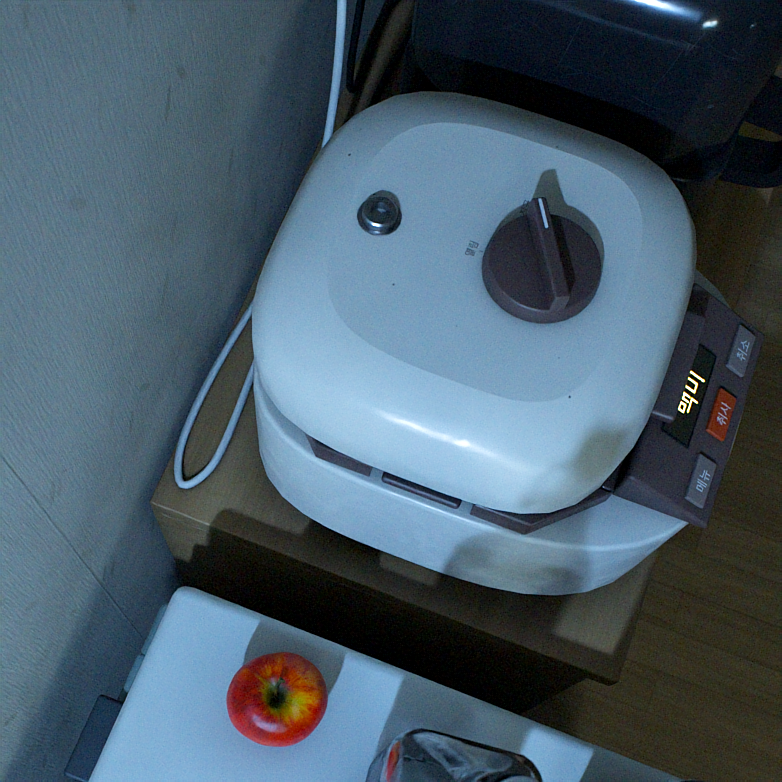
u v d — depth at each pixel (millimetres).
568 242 560
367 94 905
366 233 574
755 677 1570
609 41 611
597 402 549
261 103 723
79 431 617
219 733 660
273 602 966
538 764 656
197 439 810
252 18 639
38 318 503
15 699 691
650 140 670
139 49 500
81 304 548
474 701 670
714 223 870
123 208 554
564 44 624
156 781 651
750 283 1765
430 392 550
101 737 731
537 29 622
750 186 811
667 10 586
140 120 532
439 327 558
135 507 800
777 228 1797
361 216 577
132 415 705
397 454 569
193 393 840
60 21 418
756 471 1666
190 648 676
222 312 832
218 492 798
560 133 599
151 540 889
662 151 677
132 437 724
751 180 805
